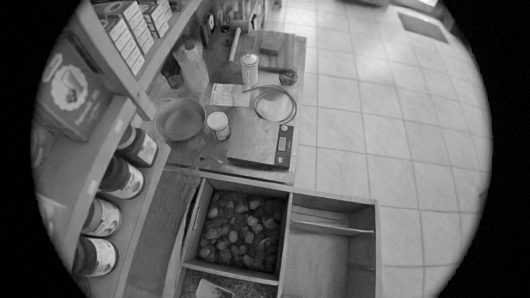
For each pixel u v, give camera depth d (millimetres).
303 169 1665
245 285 607
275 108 890
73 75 256
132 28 346
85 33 234
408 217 1498
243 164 767
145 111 408
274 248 713
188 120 850
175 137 805
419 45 2520
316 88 2067
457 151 1779
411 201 1556
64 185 274
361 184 1618
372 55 2347
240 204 778
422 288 1252
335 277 749
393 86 2125
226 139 808
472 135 1874
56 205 237
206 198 749
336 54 2321
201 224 732
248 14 1276
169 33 443
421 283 1270
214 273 575
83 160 294
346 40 2456
